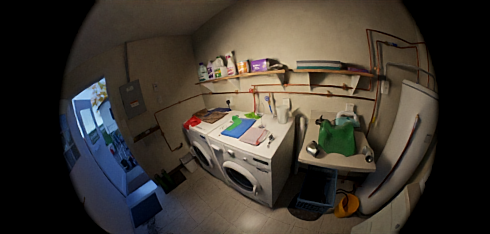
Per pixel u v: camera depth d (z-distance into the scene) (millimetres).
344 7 375
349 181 903
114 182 626
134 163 1611
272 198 855
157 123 1351
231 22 1065
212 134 980
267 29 903
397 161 202
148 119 1218
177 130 1662
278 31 857
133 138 998
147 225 483
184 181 1426
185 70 1654
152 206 825
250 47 1099
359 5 256
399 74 258
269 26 876
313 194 971
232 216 912
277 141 752
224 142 843
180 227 669
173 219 751
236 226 784
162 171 1231
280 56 969
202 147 1205
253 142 770
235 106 1606
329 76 778
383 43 286
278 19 793
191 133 1260
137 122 1062
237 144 793
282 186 1128
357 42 479
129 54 768
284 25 796
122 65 721
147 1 306
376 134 599
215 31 1248
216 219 866
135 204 708
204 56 1571
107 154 822
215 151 1034
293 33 792
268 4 749
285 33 832
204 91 1927
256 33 985
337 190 871
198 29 1403
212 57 1480
